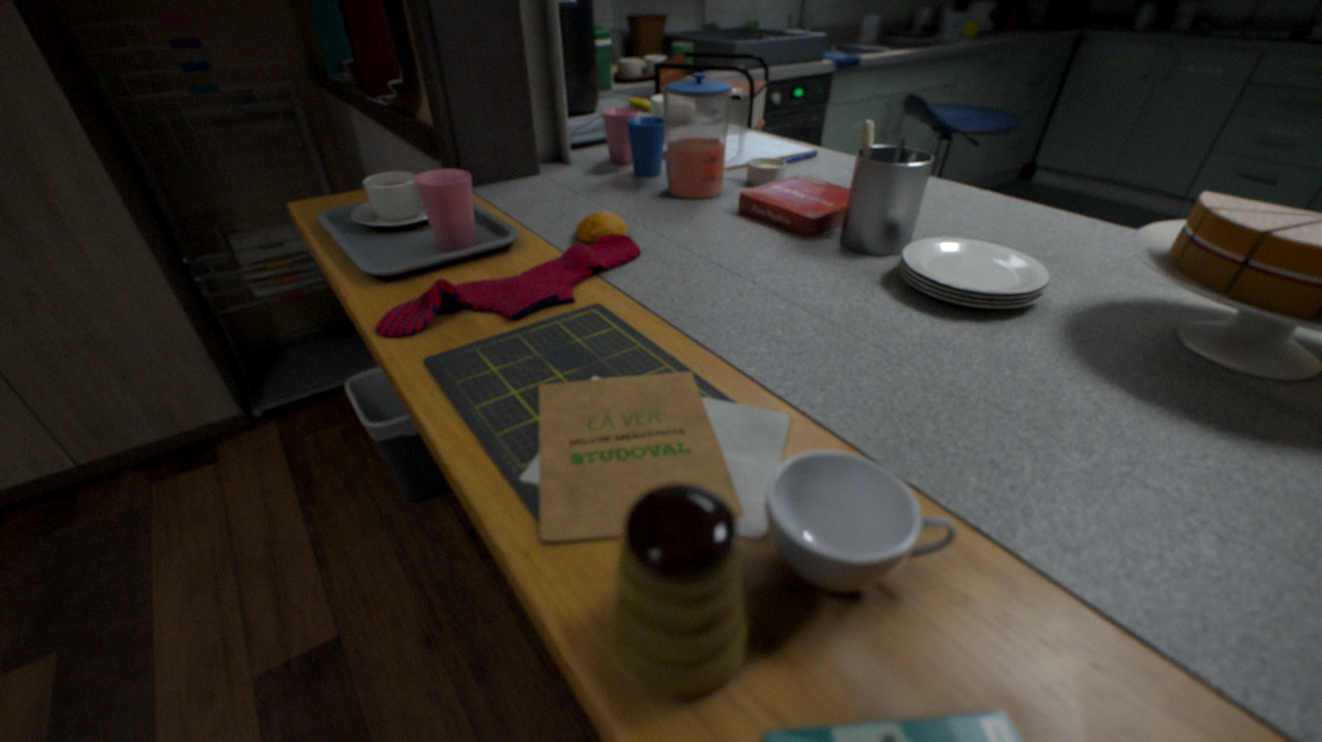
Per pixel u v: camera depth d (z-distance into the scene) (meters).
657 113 1.500
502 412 0.542
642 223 0.942
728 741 0.313
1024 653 0.352
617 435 0.510
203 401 1.785
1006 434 0.515
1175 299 0.716
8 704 1.224
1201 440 0.506
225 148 1.925
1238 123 3.100
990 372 0.592
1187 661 0.347
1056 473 0.475
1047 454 0.493
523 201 1.035
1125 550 0.413
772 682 0.339
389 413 1.728
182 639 1.339
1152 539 0.420
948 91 3.053
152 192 1.827
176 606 1.408
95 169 1.398
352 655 1.304
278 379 2.102
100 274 1.499
